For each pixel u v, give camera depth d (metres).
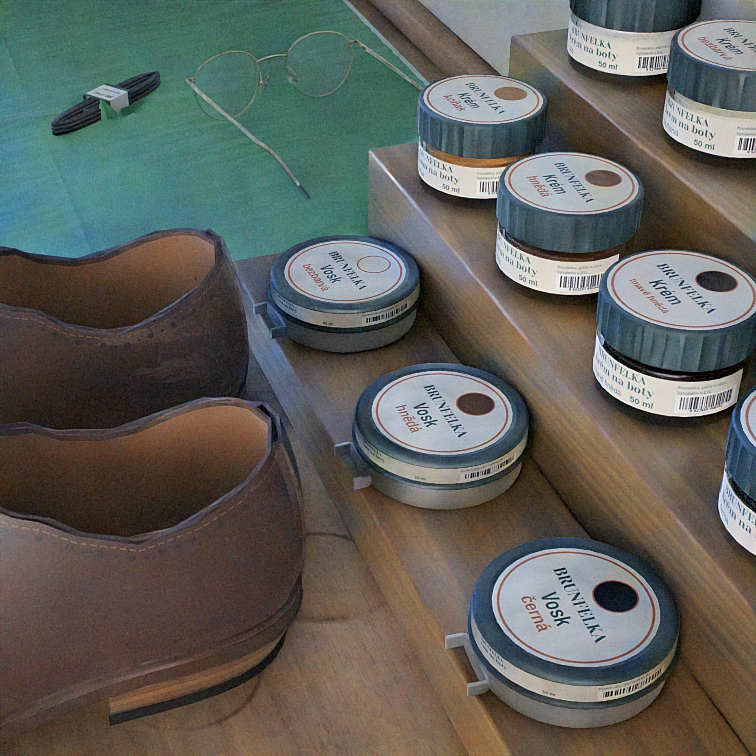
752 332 0.519
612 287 0.532
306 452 0.661
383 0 1.117
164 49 1.060
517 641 0.479
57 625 0.484
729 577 0.467
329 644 0.560
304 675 0.546
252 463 0.547
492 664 0.482
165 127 0.948
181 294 0.659
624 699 0.471
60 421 0.600
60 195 0.867
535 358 0.579
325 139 0.936
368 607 0.577
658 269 0.543
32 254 0.625
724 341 0.511
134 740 0.519
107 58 1.045
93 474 0.538
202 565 0.494
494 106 0.666
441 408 0.588
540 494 0.583
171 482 0.554
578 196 0.592
